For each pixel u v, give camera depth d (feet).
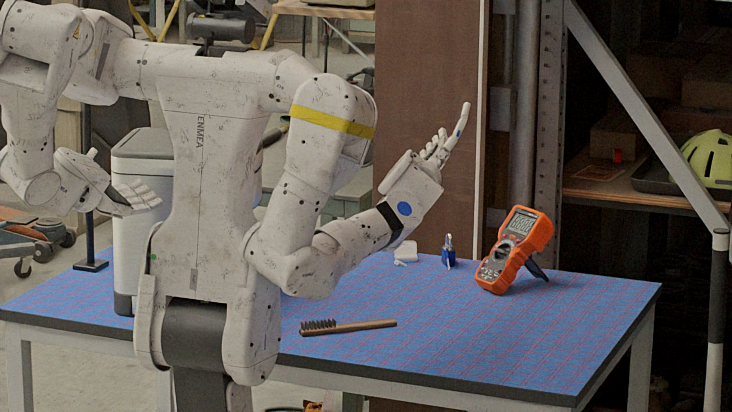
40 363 18.306
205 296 10.133
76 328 11.810
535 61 13.177
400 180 10.699
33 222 21.959
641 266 20.107
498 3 13.254
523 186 13.530
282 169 14.767
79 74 9.890
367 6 13.659
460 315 12.019
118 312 11.898
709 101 15.351
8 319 11.998
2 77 9.343
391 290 12.518
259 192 11.915
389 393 11.110
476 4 13.035
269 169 14.762
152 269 10.230
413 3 13.200
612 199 13.945
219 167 10.002
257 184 11.836
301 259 9.807
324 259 9.951
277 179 14.454
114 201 10.429
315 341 11.490
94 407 17.181
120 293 11.860
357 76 15.250
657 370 16.686
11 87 9.334
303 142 9.686
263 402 16.161
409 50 13.301
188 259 10.141
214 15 10.050
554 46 13.649
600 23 16.835
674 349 18.066
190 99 10.012
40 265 21.529
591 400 17.534
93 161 10.307
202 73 9.973
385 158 13.579
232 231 10.027
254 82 9.868
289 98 9.807
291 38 36.507
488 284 12.413
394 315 12.003
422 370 11.009
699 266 18.598
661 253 18.310
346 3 13.682
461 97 13.250
